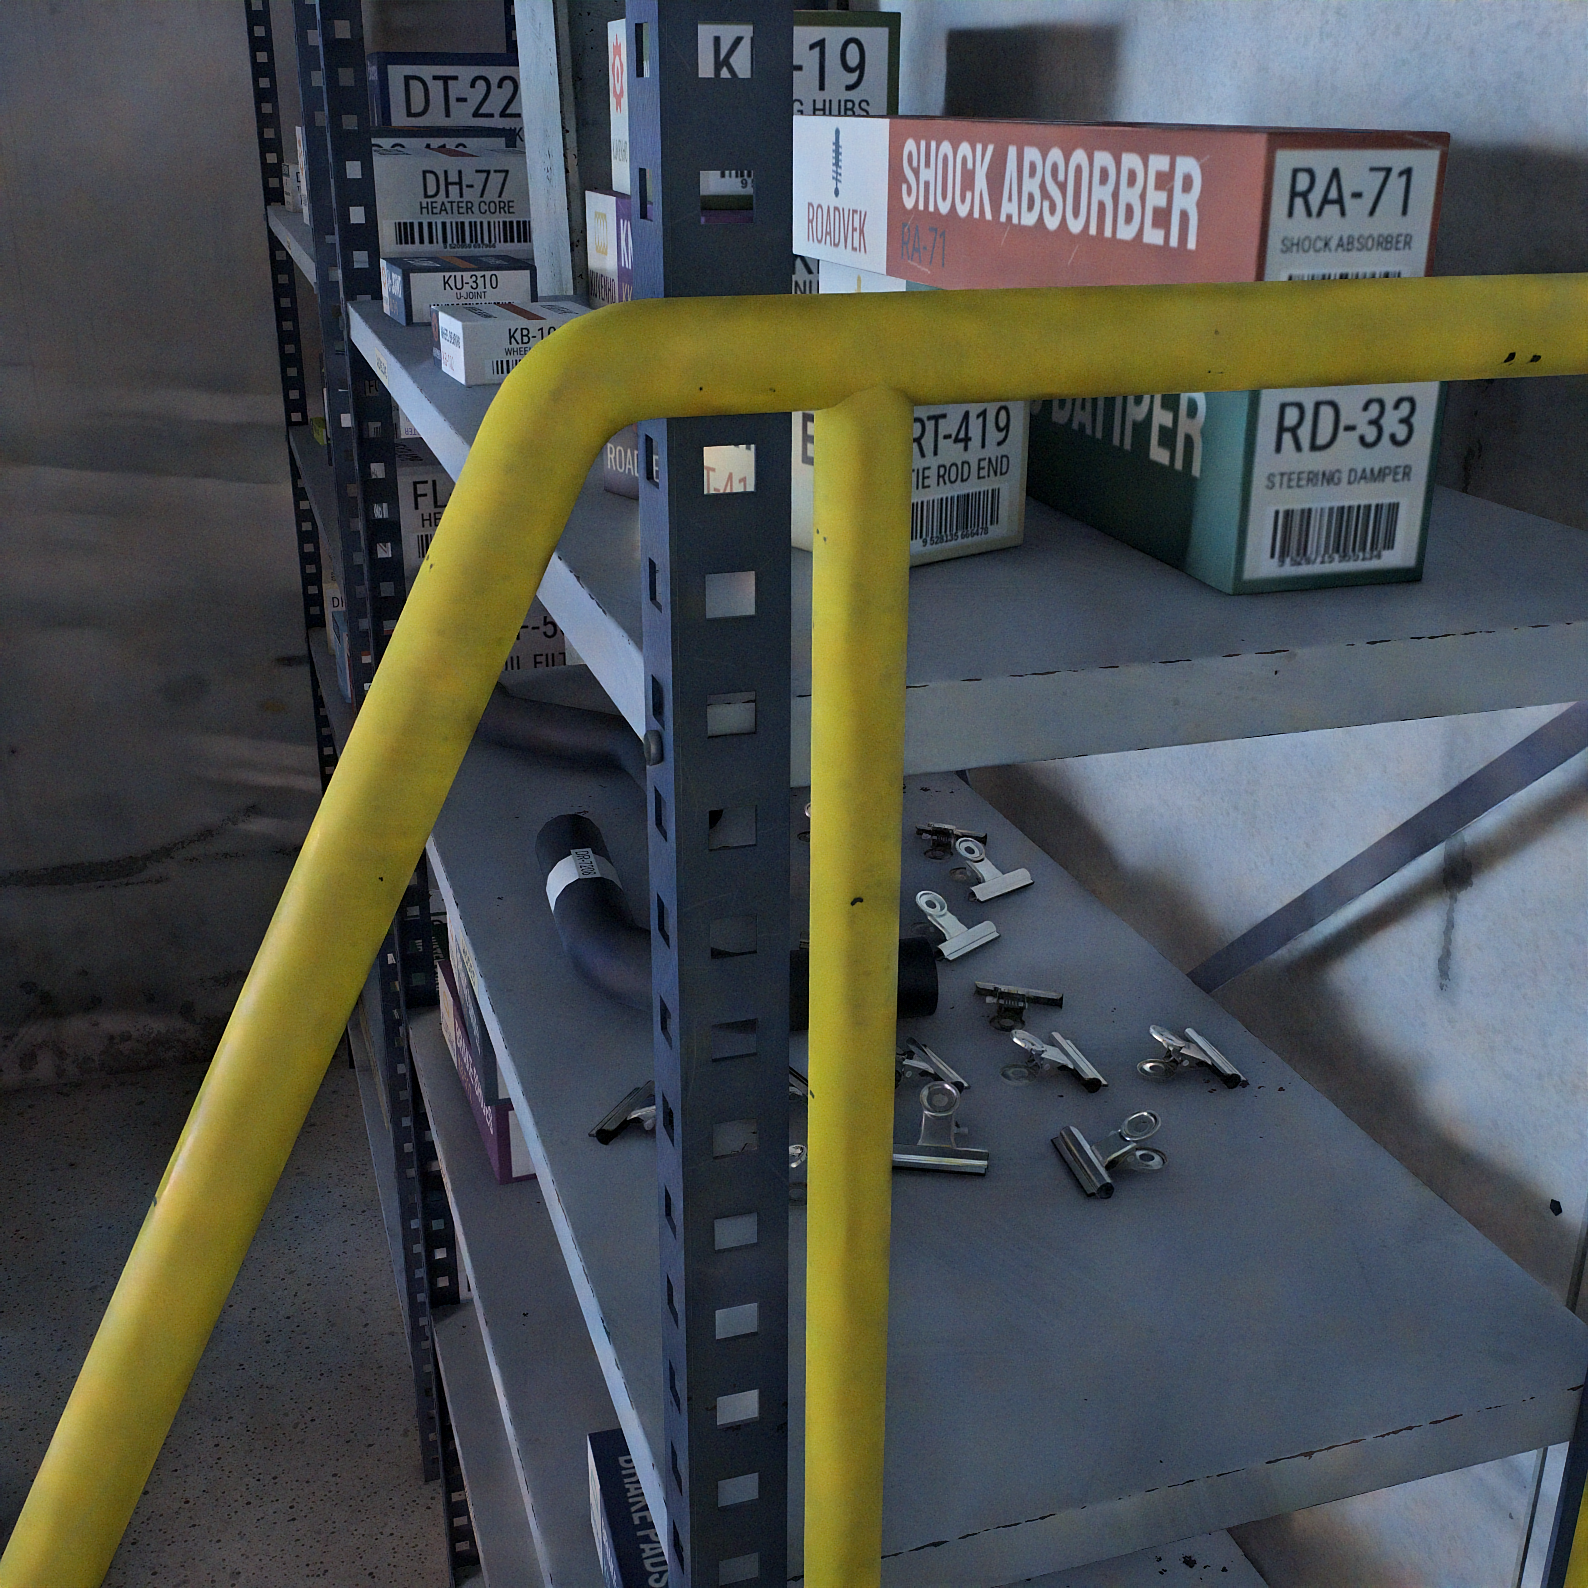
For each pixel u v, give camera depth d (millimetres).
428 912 1865
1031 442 842
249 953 3486
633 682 622
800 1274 880
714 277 510
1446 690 647
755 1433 663
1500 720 936
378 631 1746
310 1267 2924
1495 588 698
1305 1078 1152
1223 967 1143
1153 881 1319
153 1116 3351
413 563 2136
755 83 495
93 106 2902
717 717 562
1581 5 829
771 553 545
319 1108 3381
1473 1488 1030
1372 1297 866
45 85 2871
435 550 409
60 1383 2658
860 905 467
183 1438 2551
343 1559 2343
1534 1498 982
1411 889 1024
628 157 1427
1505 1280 879
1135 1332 841
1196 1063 1068
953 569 721
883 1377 531
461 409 1076
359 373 1657
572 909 1168
